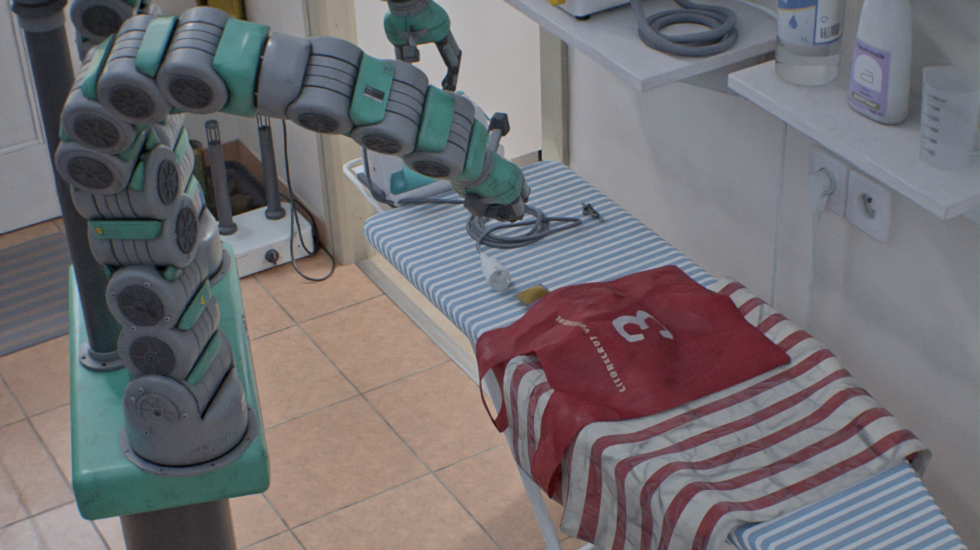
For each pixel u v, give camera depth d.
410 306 4.128
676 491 2.161
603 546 2.331
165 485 2.294
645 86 2.297
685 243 2.861
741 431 2.282
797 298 2.629
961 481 2.424
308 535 3.467
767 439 2.267
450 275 2.614
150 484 2.287
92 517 2.298
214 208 4.439
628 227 2.714
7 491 3.605
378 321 4.085
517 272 2.616
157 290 2.134
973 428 2.363
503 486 3.576
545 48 3.038
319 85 1.867
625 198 2.985
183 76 1.861
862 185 2.387
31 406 3.846
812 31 2.207
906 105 2.159
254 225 4.301
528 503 3.530
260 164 4.596
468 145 1.993
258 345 4.017
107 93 1.902
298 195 4.434
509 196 2.075
